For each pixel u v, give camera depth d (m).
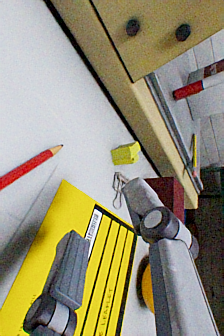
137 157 0.220
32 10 0.143
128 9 0.139
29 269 0.116
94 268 0.164
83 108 0.179
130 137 0.253
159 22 0.139
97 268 0.167
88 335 0.149
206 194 2.475
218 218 2.191
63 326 0.061
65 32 0.171
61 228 0.140
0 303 0.101
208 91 0.373
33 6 0.145
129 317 0.199
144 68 0.171
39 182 0.130
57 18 0.165
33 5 0.145
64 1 0.147
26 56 0.134
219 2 0.121
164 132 0.254
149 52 0.159
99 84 0.207
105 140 0.203
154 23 0.141
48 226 0.131
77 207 0.156
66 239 0.090
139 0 0.132
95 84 0.201
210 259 1.969
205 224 2.231
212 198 2.391
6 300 0.103
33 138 0.130
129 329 0.197
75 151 0.163
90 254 0.162
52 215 0.135
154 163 0.290
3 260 0.105
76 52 0.181
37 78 0.139
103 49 0.169
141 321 0.218
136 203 0.067
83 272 0.080
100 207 0.181
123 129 0.240
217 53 1.174
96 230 0.172
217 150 1.848
